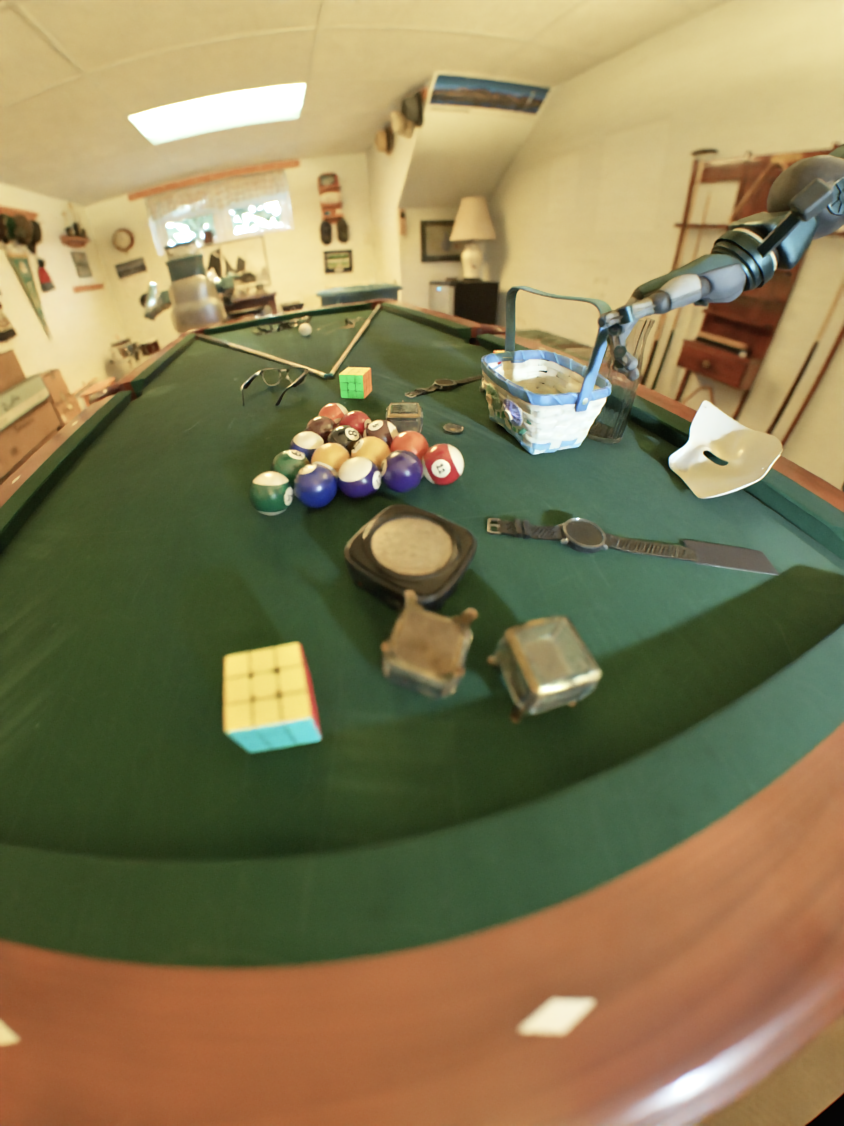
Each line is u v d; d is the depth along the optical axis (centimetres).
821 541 23.7
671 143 98.1
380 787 19.2
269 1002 8.7
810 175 11.8
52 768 21.0
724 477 33.4
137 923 11.2
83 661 29.3
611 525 34.1
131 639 31.1
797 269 71.0
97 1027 7.3
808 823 8.0
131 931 10.9
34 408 167.1
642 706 19.1
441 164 215.7
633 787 13.0
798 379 80.2
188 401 89.5
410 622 25.3
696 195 97.2
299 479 41.4
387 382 80.1
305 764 21.1
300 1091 5.9
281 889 12.7
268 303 309.8
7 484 56.8
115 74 107.2
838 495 24.2
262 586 35.0
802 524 25.8
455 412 62.4
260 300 307.1
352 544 32.6
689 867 9.2
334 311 195.2
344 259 363.7
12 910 10.9
